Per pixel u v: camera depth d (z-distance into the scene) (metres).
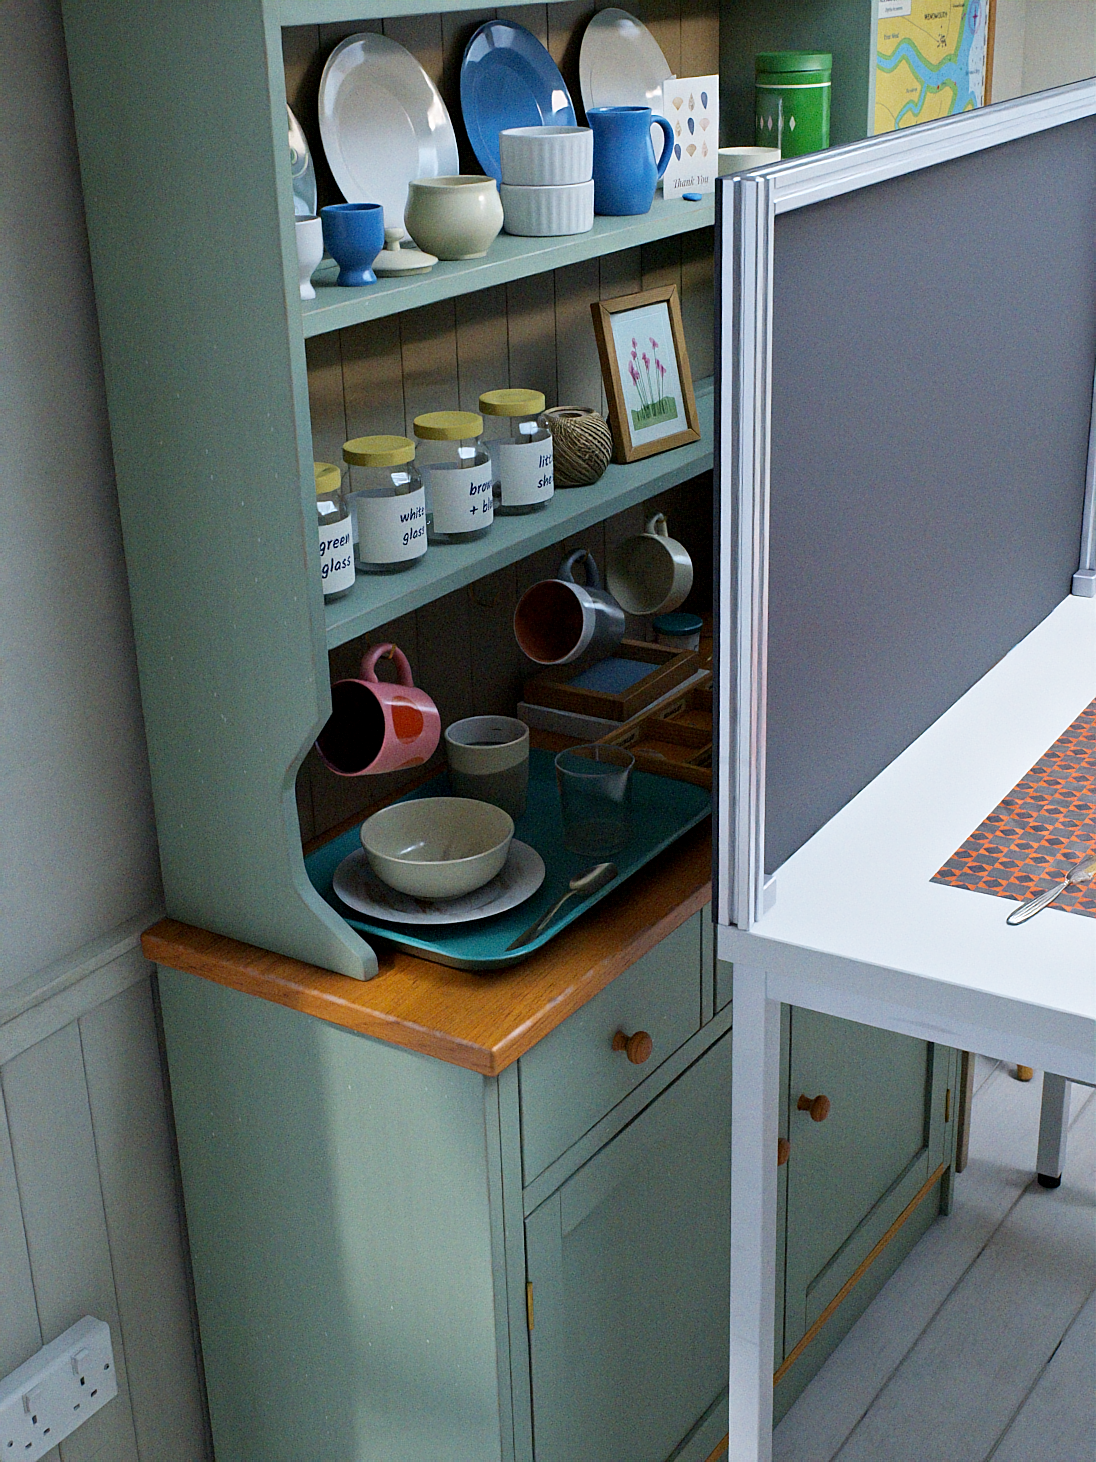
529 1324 1.779
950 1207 2.774
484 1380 1.766
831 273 1.667
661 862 1.905
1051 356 2.241
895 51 2.815
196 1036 1.831
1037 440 2.252
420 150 1.871
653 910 1.814
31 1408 1.782
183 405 1.594
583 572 2.316
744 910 1.682
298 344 1.519
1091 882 1.753
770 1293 1.859
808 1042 2.213
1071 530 2.439
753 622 1.582
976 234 1.957
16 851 1.694
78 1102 1.807
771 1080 1.762
